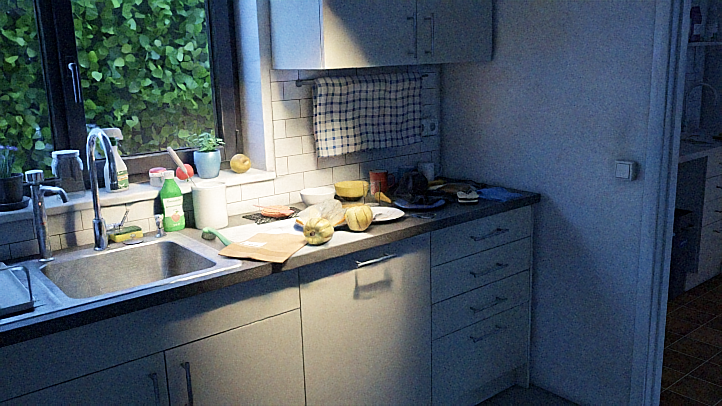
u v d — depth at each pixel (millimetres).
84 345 1652
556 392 2890
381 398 2363
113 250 2109
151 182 2371
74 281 2040
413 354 2435
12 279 1828
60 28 2187
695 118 4857
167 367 1807
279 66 2499
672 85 2302
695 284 4120
